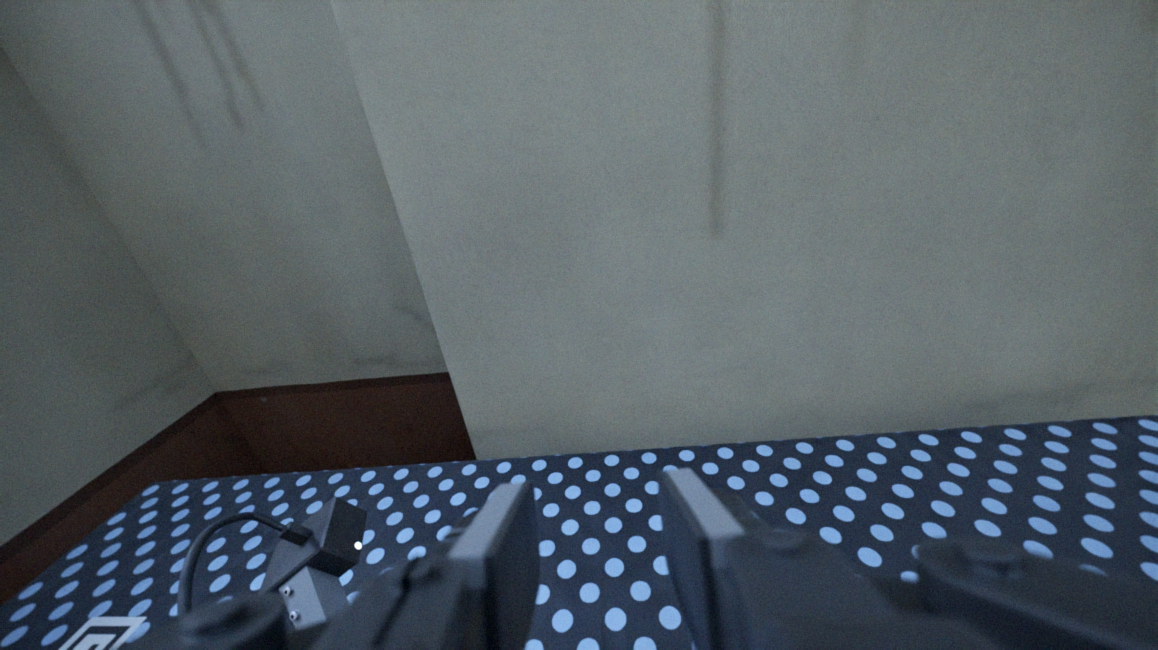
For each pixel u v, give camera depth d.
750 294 0.778
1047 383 0.827
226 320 1.429
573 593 0.567
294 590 0.294
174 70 1.096
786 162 0.675
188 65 1.089
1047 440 0.688
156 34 1.061
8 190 1.080
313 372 1.507
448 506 0.728
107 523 0.799
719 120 0.653
